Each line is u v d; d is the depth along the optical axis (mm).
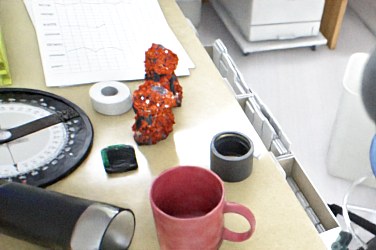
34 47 665
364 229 1631
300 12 2211
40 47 662
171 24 795
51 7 727
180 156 609
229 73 967
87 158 565
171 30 784
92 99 603
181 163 602
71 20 721
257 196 602
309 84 2253
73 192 529
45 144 556
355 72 1719
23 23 691
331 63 2429
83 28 716
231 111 694
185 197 528
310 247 573
